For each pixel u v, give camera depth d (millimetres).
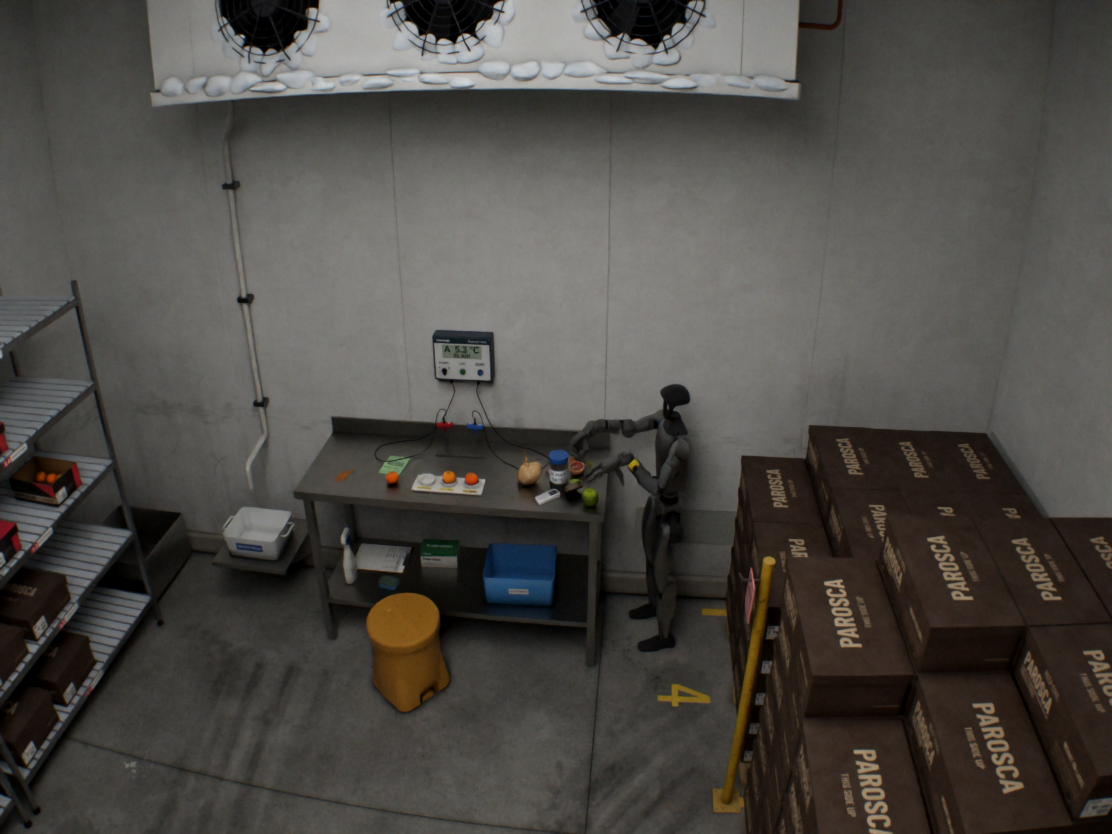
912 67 3136
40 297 3248
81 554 3564
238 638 3973
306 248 3783
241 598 4254
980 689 1955
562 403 3969
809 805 1944
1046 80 3059
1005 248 3392
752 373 3794
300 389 4104
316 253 3788
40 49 3477
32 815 2859
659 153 3428
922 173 3314
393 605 3647
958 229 3390
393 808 3117
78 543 3640
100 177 3736
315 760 3316
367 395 4073
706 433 3949
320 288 3860
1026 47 3016
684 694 3695
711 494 4086
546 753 3397
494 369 3921
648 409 3931
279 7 2609
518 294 3764
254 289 3901
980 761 1743
